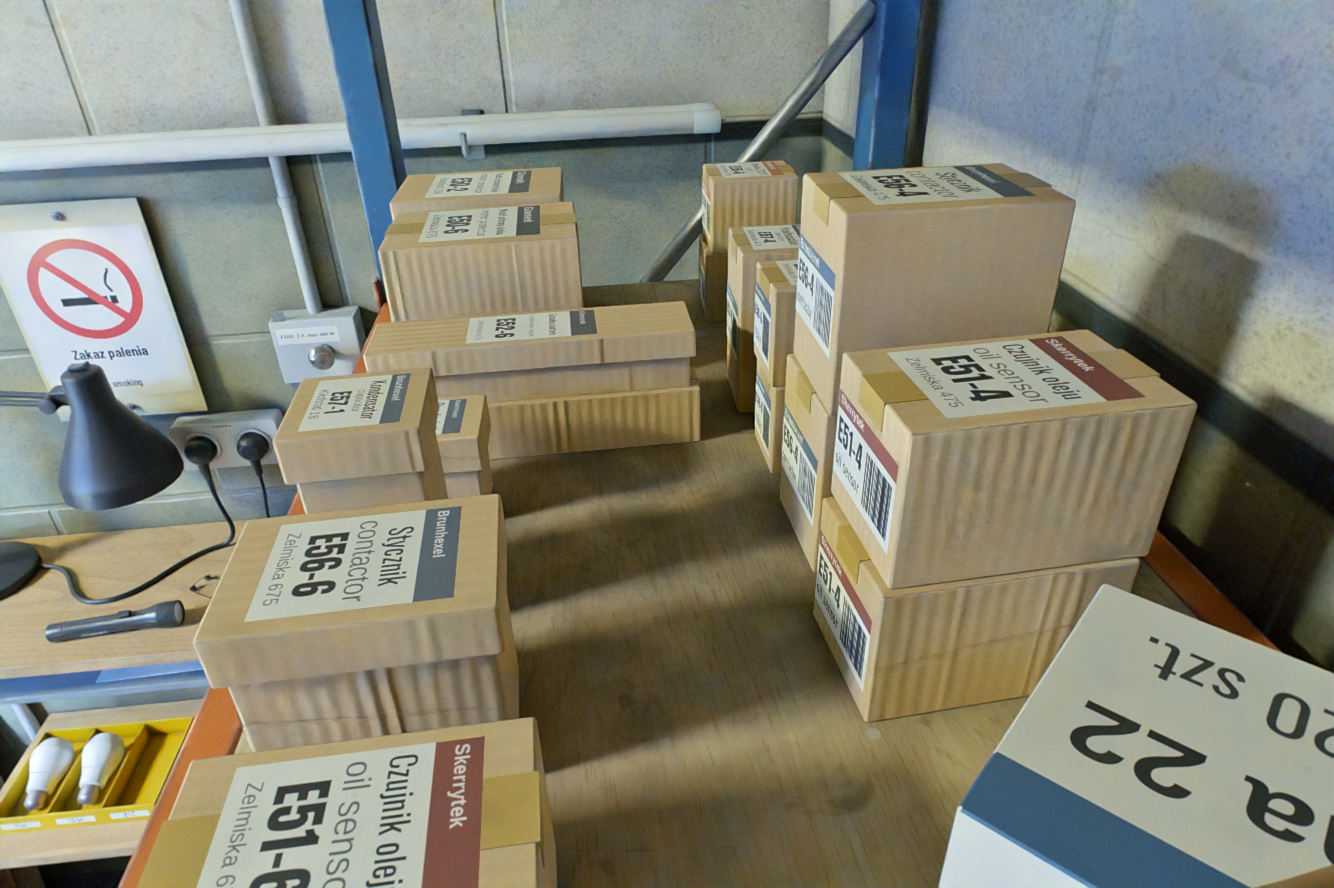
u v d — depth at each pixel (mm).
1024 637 352
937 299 373
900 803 329
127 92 1008
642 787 339
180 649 1081
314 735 314
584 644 409
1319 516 393
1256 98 409
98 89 1003
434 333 533
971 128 703
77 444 1078
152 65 996
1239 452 439
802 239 417
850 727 362
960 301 375
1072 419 302
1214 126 438
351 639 289
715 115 1009
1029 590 338
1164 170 478
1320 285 382
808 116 1106
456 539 325
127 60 991
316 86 1027
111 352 1150
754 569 453
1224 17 425
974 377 328
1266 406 419
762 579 446
